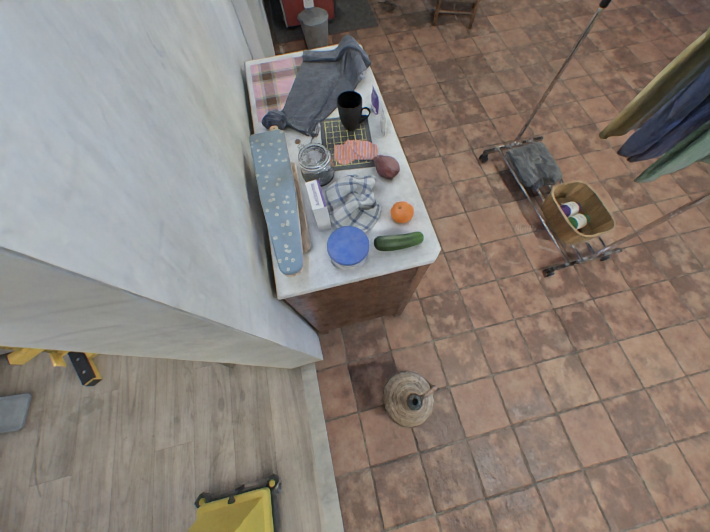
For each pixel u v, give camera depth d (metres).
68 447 1.446
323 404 1.494
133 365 1.588
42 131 0.233
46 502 1.363
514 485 1.348
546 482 1.351
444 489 1.348
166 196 0.393
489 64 2.458
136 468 1.406
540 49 2.515
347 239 0.790
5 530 1.327
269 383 1.538
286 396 1.512
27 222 0.204
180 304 0.365
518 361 1.553
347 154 0.962
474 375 1.531
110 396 1.531
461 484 1.354
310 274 0.811
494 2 2.791
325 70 1.127
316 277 0.807
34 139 0.224
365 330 1.633
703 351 1.553
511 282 1.722
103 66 0.327
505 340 1.596
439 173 2.036
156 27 0.487
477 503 1.327
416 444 1.421
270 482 1.292
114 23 0.368
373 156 0.954
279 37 2.652
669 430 1.420
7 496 1.376
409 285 1.069
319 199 0.764
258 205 0.914
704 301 1.654
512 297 1.687
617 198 1.926
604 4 1.234
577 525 1.289
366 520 1.311
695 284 1.693
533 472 1.365
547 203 1.701
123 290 0.280
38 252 0.207
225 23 1.087
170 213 0.393
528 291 1.699
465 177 2.019
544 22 2.658
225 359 0.778
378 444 1.422
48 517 1.341
